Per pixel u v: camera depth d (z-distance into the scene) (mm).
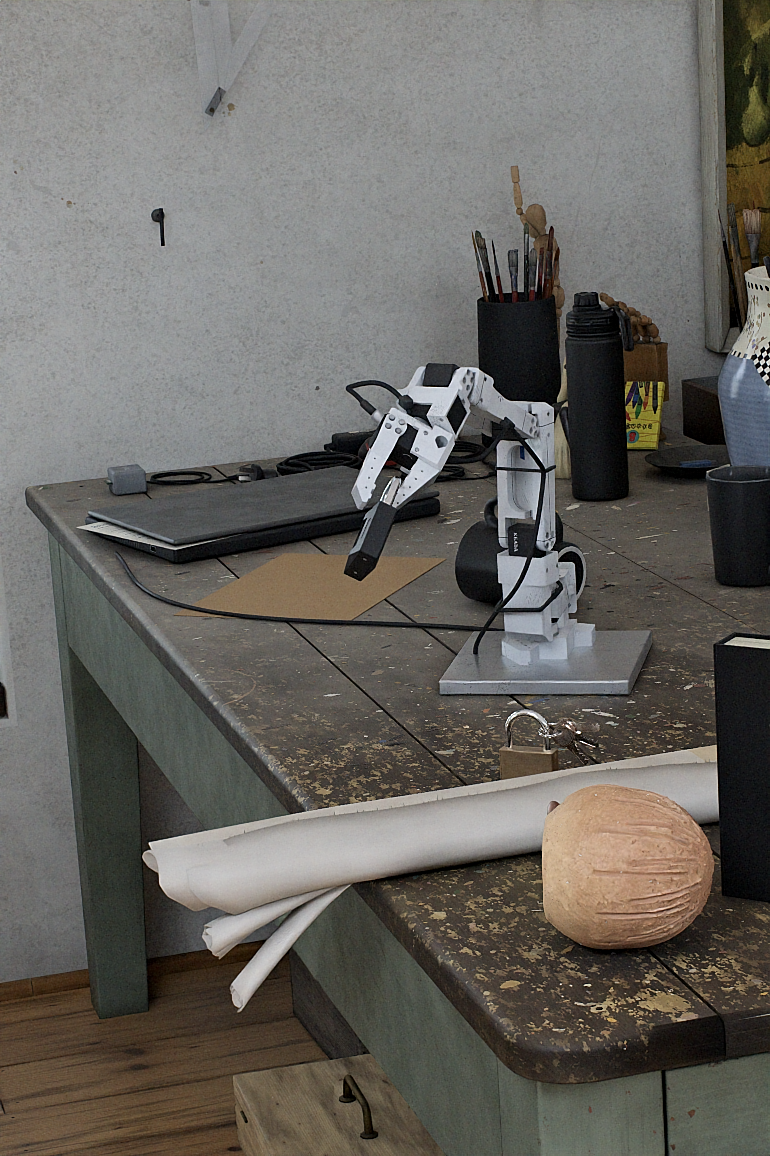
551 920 1942
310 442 3932
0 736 3891
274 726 2565
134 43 3739
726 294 4025
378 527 2365
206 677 2752
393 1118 3277
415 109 3870
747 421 3119
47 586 3865
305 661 2788
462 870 2147
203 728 2848
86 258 3783
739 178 4000
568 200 3964
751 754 2014
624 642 2727
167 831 3996
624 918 1907
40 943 3976
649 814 1919
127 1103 3585
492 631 2800
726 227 4006
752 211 3684
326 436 3937
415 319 3938
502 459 2631
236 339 3869
